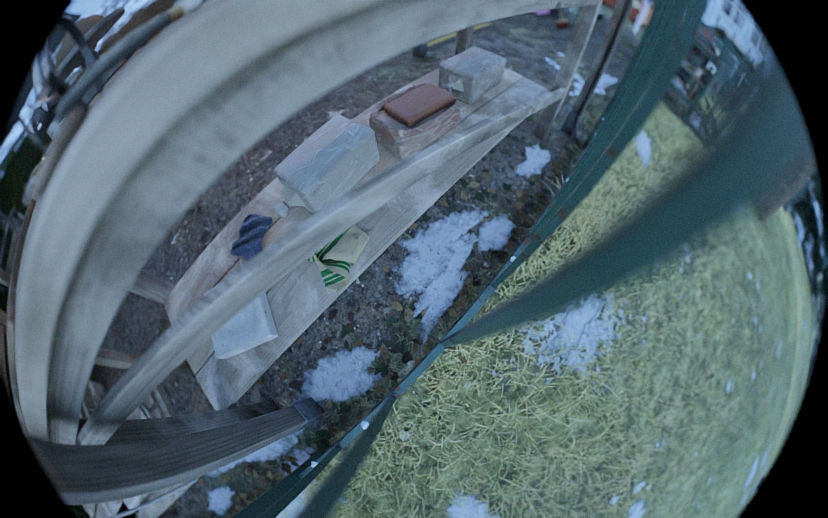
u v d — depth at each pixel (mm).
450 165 762
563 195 458
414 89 730
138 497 284
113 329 850
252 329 576
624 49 1826
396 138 696
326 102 1282
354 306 877
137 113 59
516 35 1611
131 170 94
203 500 557
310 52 144
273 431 453
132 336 840
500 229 947
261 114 154
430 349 783
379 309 871
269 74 135
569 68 720
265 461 674
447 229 956
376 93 1282
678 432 549
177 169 125
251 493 613
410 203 719
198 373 564
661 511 361
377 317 861
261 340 567
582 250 77
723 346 639
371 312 868
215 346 549
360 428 506
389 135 708
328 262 652
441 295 871
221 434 314
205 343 597
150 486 113
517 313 130
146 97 59
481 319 218
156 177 114
